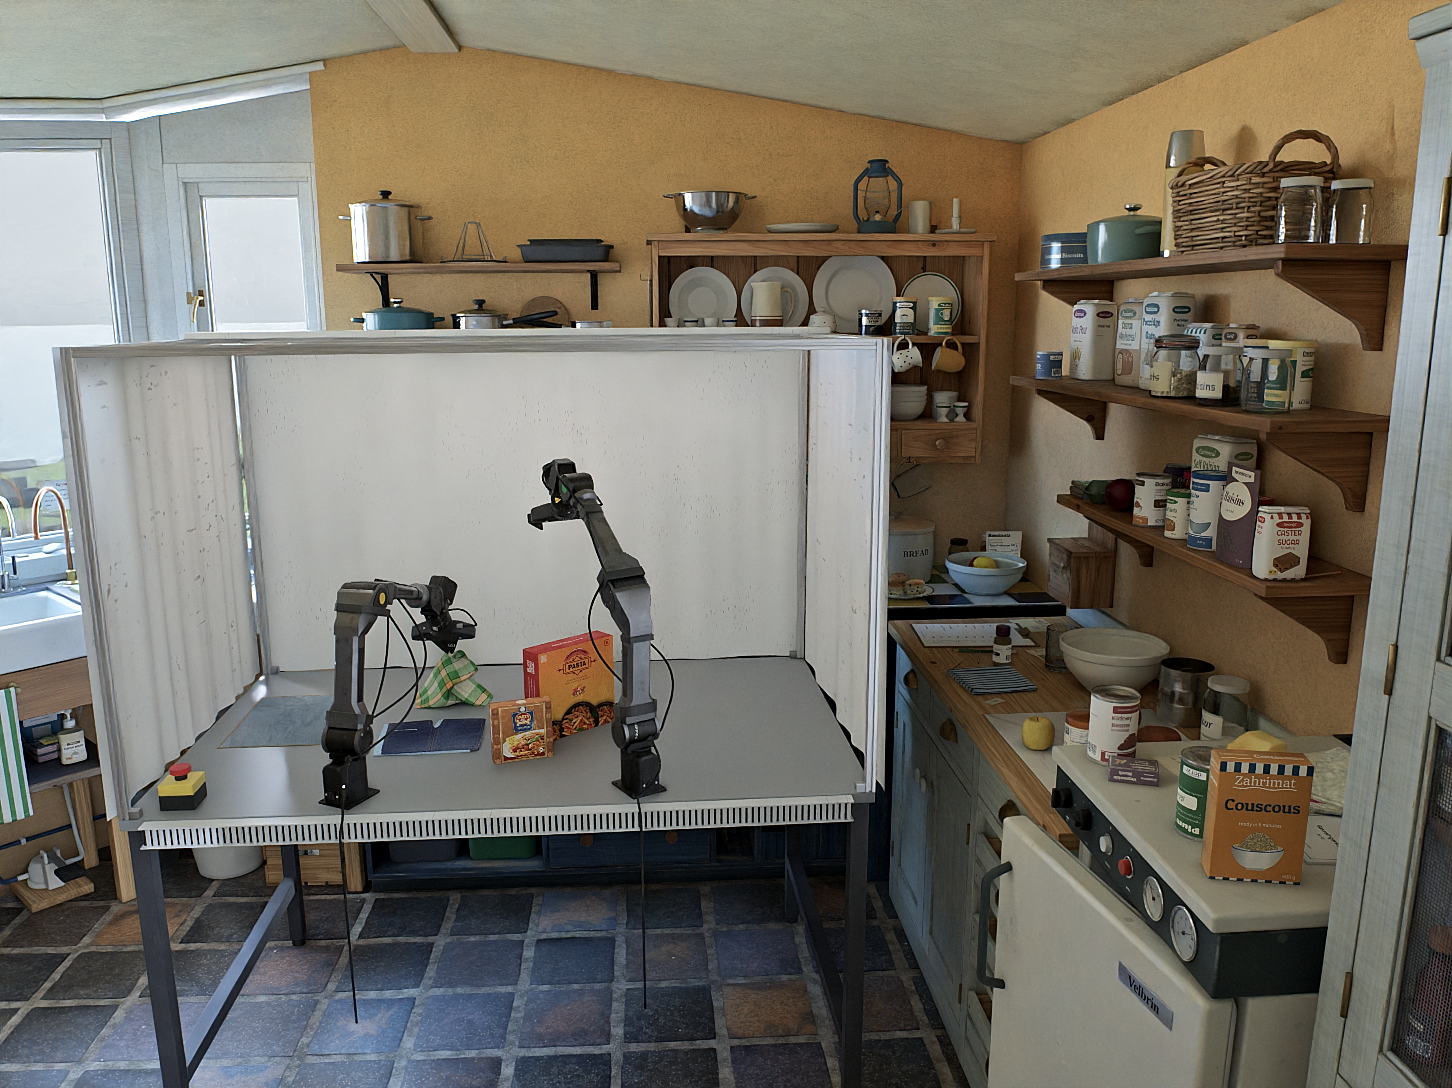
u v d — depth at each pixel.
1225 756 1.343
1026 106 3.059
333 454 2.886
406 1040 2.689
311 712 2.663
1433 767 1.084
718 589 3.045
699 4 2.578
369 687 2.848
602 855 3.364
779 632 3.089
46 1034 2.693
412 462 2.900
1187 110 2.485
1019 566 3.332
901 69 2.880
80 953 3.047
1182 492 2.184
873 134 3.546
